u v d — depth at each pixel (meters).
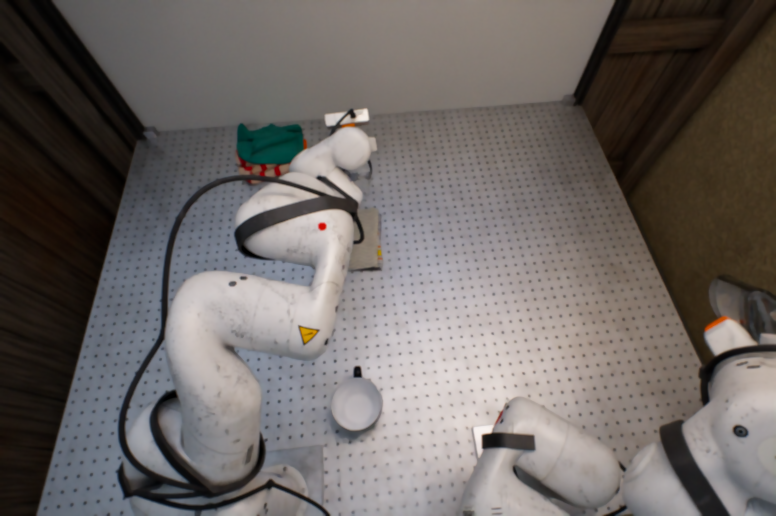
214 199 1.153
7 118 1.234
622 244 1.086
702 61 1.358
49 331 1.325
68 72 1.143
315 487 0.799
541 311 0.994
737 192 1.374
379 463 0.835
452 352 0.945
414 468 0.831
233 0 0.963
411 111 1.315
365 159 0.715
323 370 0.924
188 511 0.511
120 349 0.945
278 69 1.132
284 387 0.906
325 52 1.104
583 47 1.180
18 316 1.218
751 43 1.275
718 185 1.448
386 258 1.062
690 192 1.579
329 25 1.041
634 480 0.309
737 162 1.364
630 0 1.041
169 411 0.491
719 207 1.452
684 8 1.251
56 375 1.335
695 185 1.551
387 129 1.283
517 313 0.992
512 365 0.931
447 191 1.167
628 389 0.907
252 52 1.081
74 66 1.135
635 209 1.925
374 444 0.852
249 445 0.471
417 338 0.961
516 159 1.226
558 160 1.225
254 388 0.458
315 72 1.153
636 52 1.371
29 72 1.167
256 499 0.537
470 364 0.932
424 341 0.957
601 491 0.531
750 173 1.320
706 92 1.441
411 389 0.905
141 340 0.956
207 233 1.097
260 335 0.434
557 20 1.098
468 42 1.126
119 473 0.497
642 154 1.708
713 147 1.454
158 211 1.132
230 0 0.962
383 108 1.292
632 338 0.963
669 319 0.986
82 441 0.852
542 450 0.549
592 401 0.895
